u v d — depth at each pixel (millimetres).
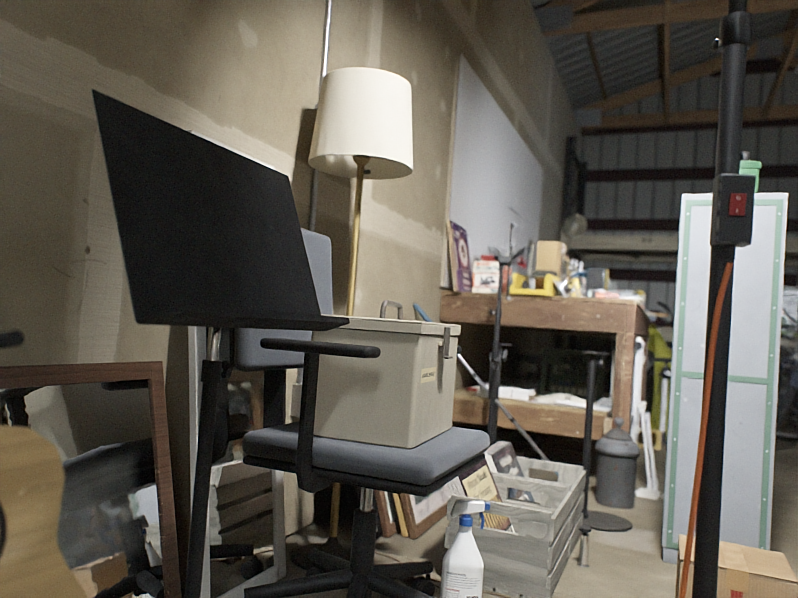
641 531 2471
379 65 2547
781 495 3280
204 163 1042
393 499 2237
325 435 1390
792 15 6726
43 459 675
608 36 6383
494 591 1797
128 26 1393
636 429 3282
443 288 3410
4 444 638
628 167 7592
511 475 2170
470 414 3388
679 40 6814
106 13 1339
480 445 1563
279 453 1369
